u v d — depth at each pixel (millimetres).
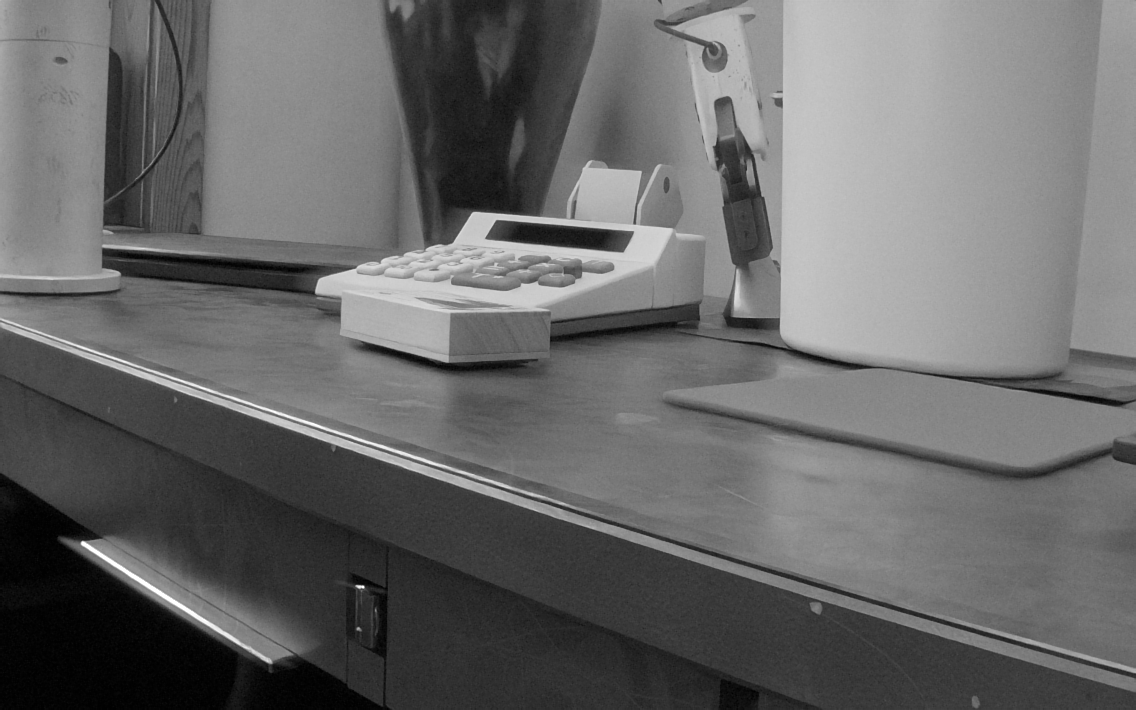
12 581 793
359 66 1733
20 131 854
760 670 328
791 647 320
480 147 1300
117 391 591
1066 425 570
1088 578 327
